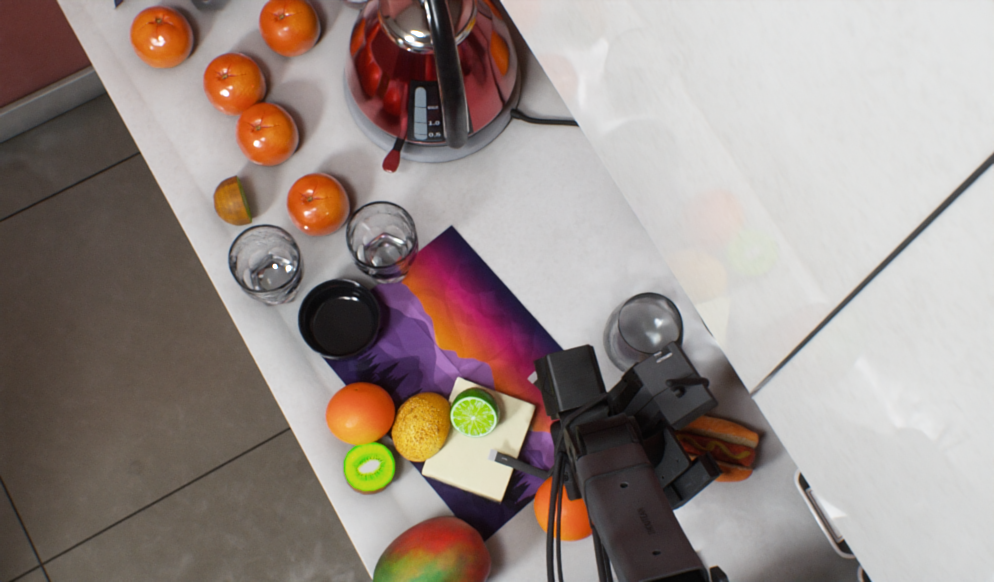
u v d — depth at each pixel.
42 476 2.298
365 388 1.392
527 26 0.924
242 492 2.293
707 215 0.778
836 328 0.685
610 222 1.502
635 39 0.741
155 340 2.365
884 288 0.609
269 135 1.466
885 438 0.701
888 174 0.551
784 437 0.858
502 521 1.408
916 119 0.509
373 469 1.388
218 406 2.333
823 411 0.766
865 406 0.704
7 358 2.354
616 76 0.802
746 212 0.718
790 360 0.771
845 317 0.667
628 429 1.145
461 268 1.485
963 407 0.598
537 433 1.434
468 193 1.510
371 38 1.392
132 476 2.299
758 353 0.820
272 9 1.509
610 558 1.056
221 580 2.253
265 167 1.516
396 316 1.469
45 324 2.371
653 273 1.486
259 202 1.505
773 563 1.400
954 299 0.554
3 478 2.297
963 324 0.558
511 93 1.528
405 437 1.385
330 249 1.490
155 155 1.519
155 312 2.379
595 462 1.117
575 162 1.521
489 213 1.504
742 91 0.643
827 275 0.661
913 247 0.564
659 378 1.196
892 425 0.683
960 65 0.465
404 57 1.372
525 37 0.942
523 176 1.516
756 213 0.705
